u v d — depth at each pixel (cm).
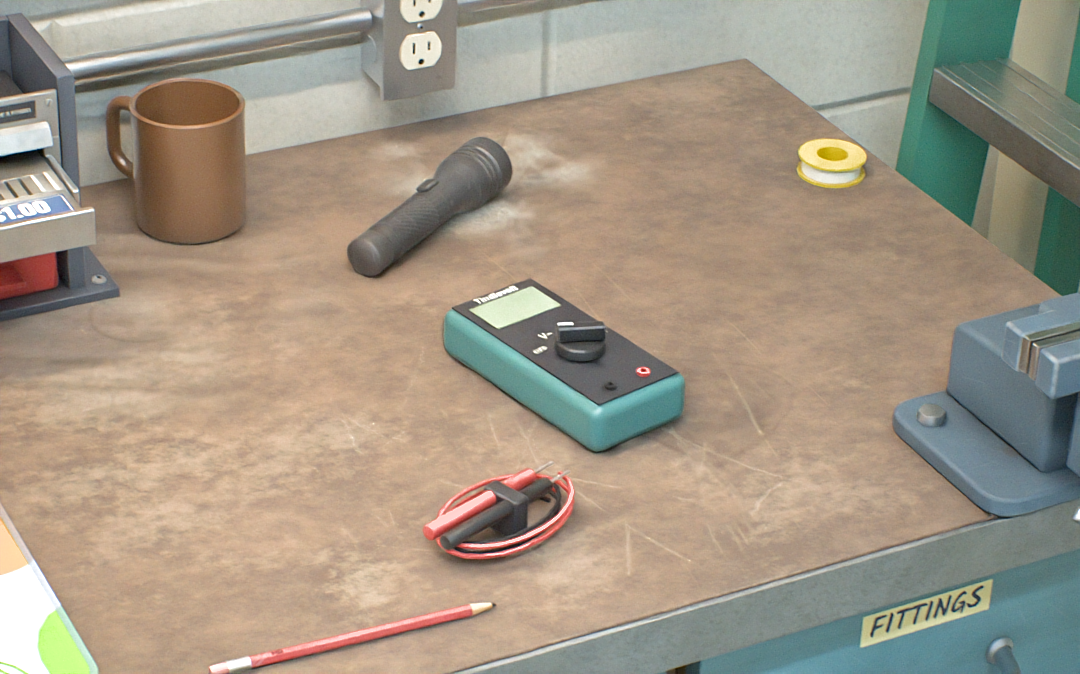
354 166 209.2
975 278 197.6
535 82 220.3
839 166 208.5
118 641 157.2
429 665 156.3
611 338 181.2
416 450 175.5
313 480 172.1
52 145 182.1
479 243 199.4
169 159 193.8
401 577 163.6
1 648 155.9
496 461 174.8
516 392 180.0
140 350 184.9
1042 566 180.3
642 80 224.2
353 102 213.1
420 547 166.3
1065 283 232.9
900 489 173.6
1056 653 185.3
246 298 191.4
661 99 221.3
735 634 164.8
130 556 164.4
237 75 207.1
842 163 209.0
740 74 225.9
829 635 173.7
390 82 207.5
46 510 168.3
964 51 223.6
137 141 194.9
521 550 164.8
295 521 168.2
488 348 181.1
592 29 220.5
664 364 178.6
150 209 196.8
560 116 217.9
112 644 157.0
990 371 175.6
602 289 194.3
